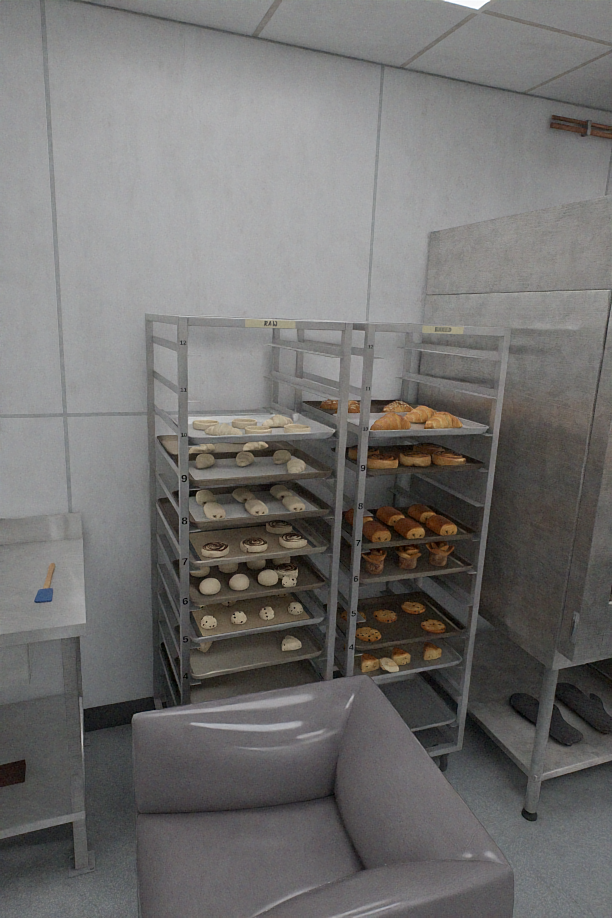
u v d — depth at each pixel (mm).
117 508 2354
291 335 2441
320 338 2489
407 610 2357
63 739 2164
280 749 1575
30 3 1886
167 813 1589
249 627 1949
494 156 2576
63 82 1965
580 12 1881
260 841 1450
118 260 2148
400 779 1405
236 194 2238
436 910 1097
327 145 2315
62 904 1792
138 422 2306
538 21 1947
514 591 2131
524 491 2059
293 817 1544
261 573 1976
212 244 2250
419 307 2618
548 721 2070
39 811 1852
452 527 2123
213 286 2287
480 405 2263
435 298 2512
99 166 2058
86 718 2508
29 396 2149
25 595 1836
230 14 1982
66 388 2186
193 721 1564
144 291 2203
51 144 1994
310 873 1377
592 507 1794
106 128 2039
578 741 2306
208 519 1823
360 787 1465
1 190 1974
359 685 1732
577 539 1854
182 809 1569
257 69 2164
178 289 2244
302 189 2320
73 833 1868
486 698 2547
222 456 2064
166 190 2150
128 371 2249
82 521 2318
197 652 2026
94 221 2092
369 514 1947
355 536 1942
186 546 1743
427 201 2515
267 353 2423
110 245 2128
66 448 2235
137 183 2112
